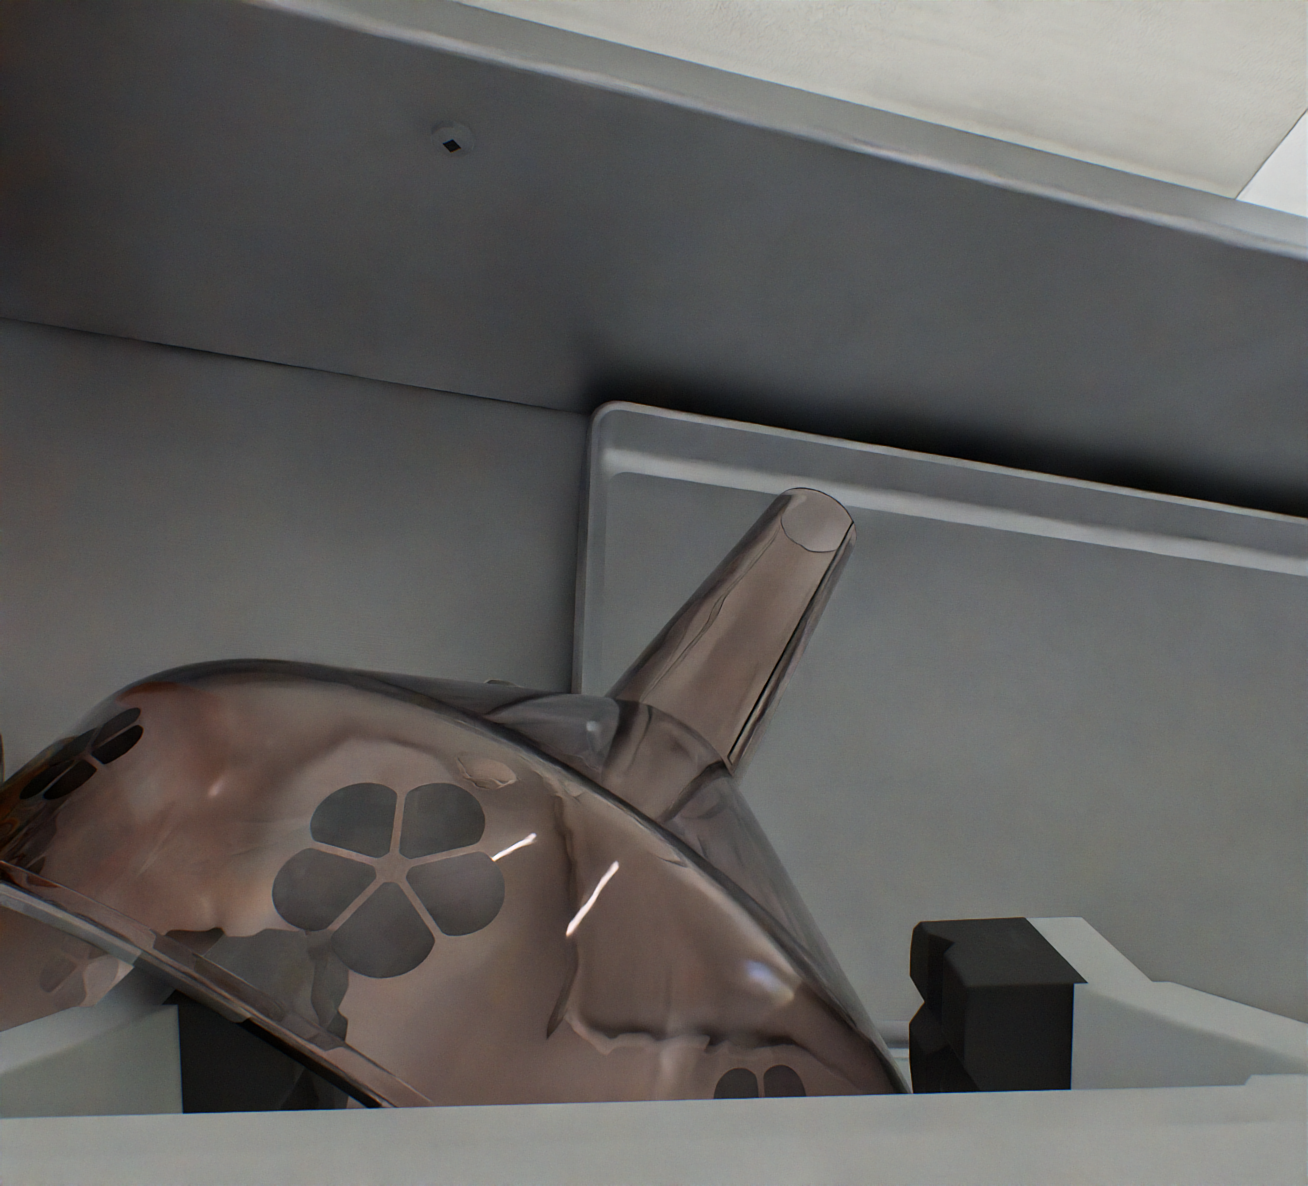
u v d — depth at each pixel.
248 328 0.328
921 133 0.270
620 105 0.253
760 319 0.322
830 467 0.372
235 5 0.231
